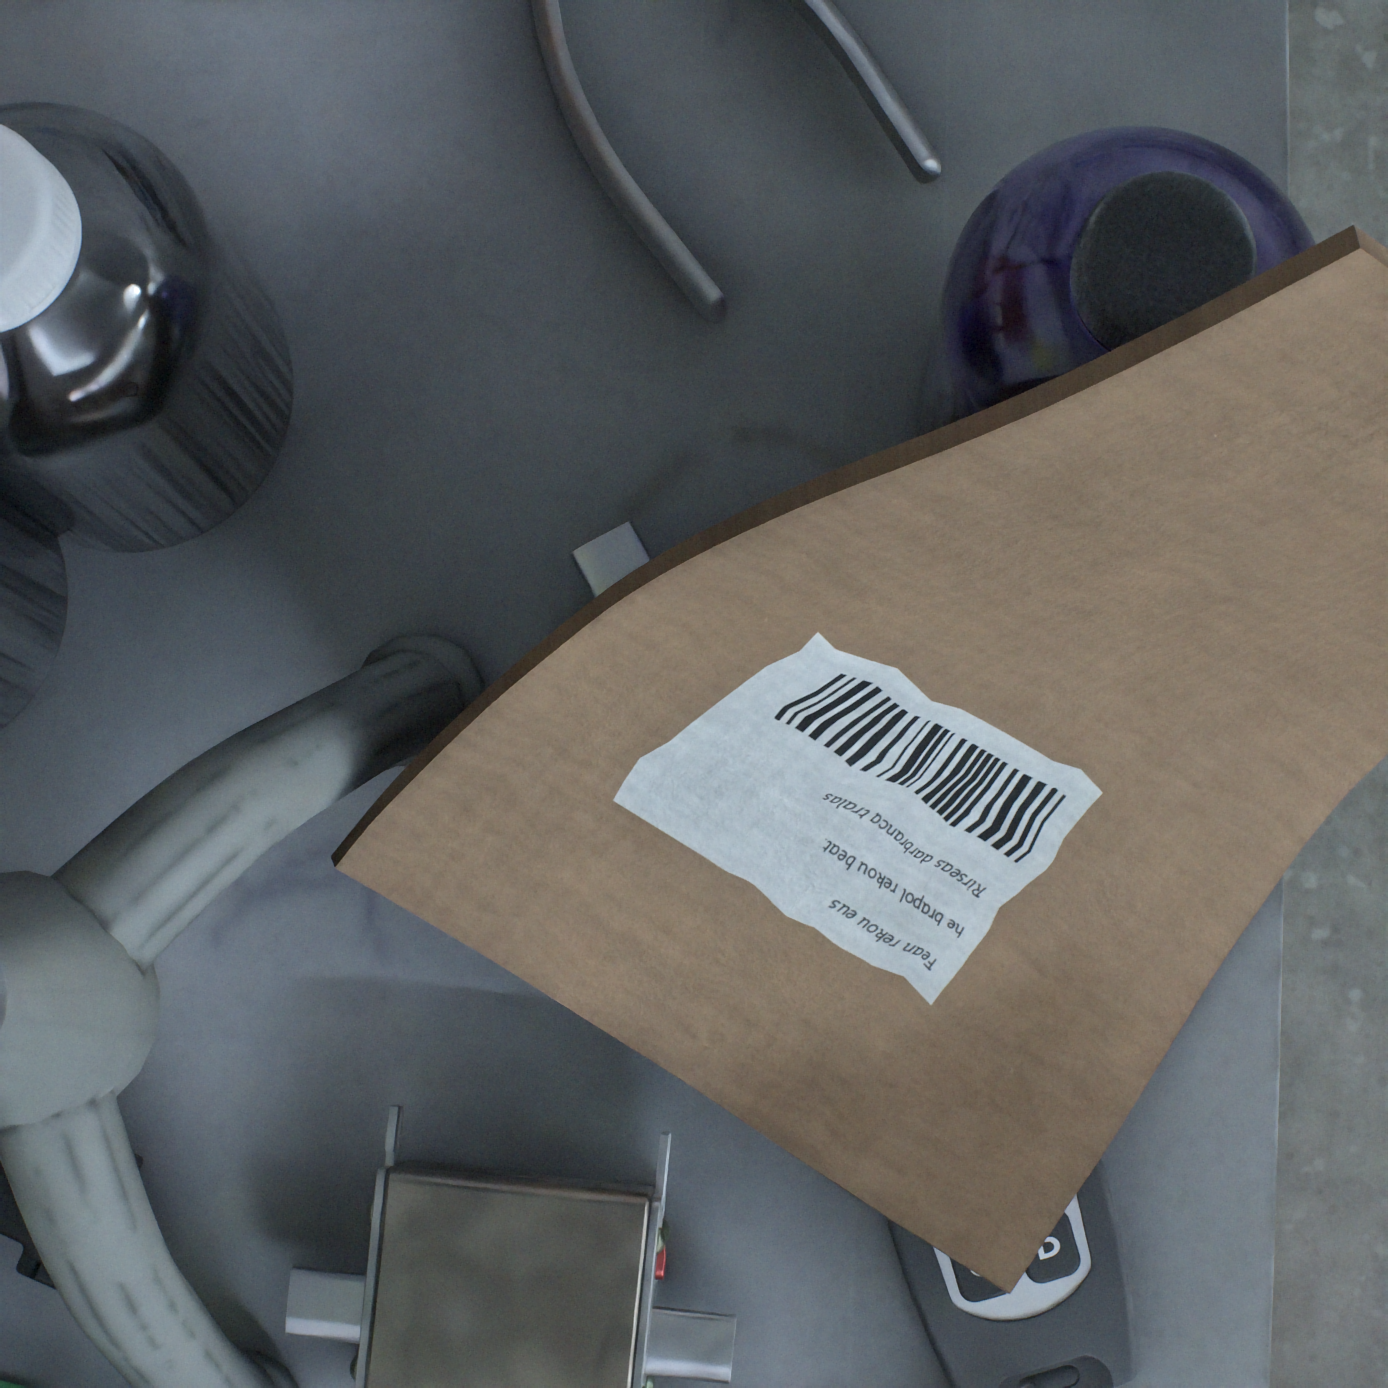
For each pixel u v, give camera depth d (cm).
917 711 51.7
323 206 57.7
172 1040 56.1
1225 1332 55.1
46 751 56.7
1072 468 45.2
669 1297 55.4
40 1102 45.7
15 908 44.9
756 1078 54.0
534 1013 56.0
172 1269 48.7
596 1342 52.5
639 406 57.1
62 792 56.6
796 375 57.1
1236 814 54.8
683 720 50.8
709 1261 55.5
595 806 51.7
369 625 56.8
